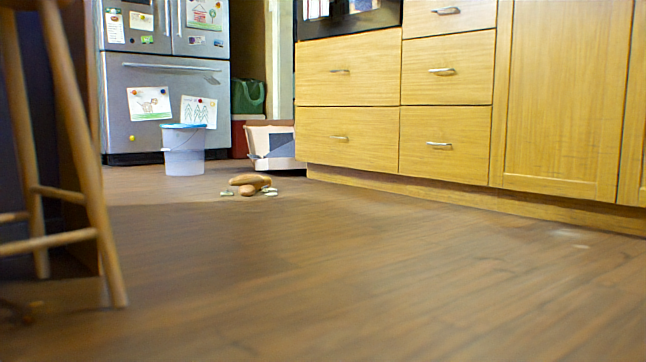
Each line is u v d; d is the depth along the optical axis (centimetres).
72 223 132.7
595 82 160.9
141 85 334.5
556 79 170.1
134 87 331.6
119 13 320.2
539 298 106.6
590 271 124.8
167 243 147.6
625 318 96.7
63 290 109.2
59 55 90.9
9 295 106.1
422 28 209.1
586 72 162.6
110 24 317.3
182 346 84.0
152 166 339.8
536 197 185.6
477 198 204.4
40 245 87.7
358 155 244.3
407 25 214.8
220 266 126.5
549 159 174.3
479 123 192.9
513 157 184.3
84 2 109.5
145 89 336.4
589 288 112.9
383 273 122.1
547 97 172.9
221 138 377.8
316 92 263.9
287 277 118.7
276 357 80.5
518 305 102.7
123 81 326.6
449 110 202.6
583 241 153.4
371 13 229.8
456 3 195.8
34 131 132.3
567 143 169.2
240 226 169.5
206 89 365.3
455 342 86.2
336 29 248.2
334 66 251.6
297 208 200.7
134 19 326.6
